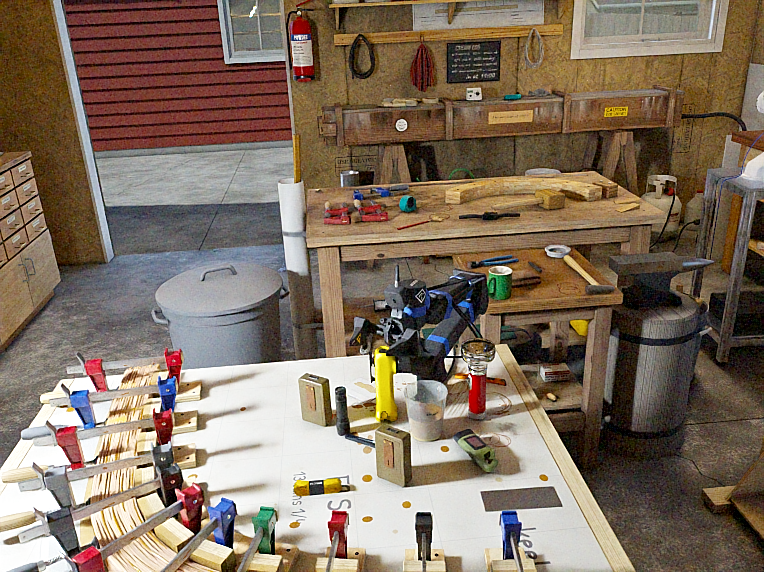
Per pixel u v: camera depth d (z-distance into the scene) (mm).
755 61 4909
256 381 1815
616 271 2556
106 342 3868
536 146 5060
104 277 4826
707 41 4879
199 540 1125
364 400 1697
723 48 4908
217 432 1603
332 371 1847
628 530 2352
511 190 3204
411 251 2835
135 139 8786
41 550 1272
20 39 4462
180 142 8846
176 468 1278
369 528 1290
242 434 1592
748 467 2634
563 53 4818
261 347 2740
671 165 5215
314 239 2722
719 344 3326
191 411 1659
